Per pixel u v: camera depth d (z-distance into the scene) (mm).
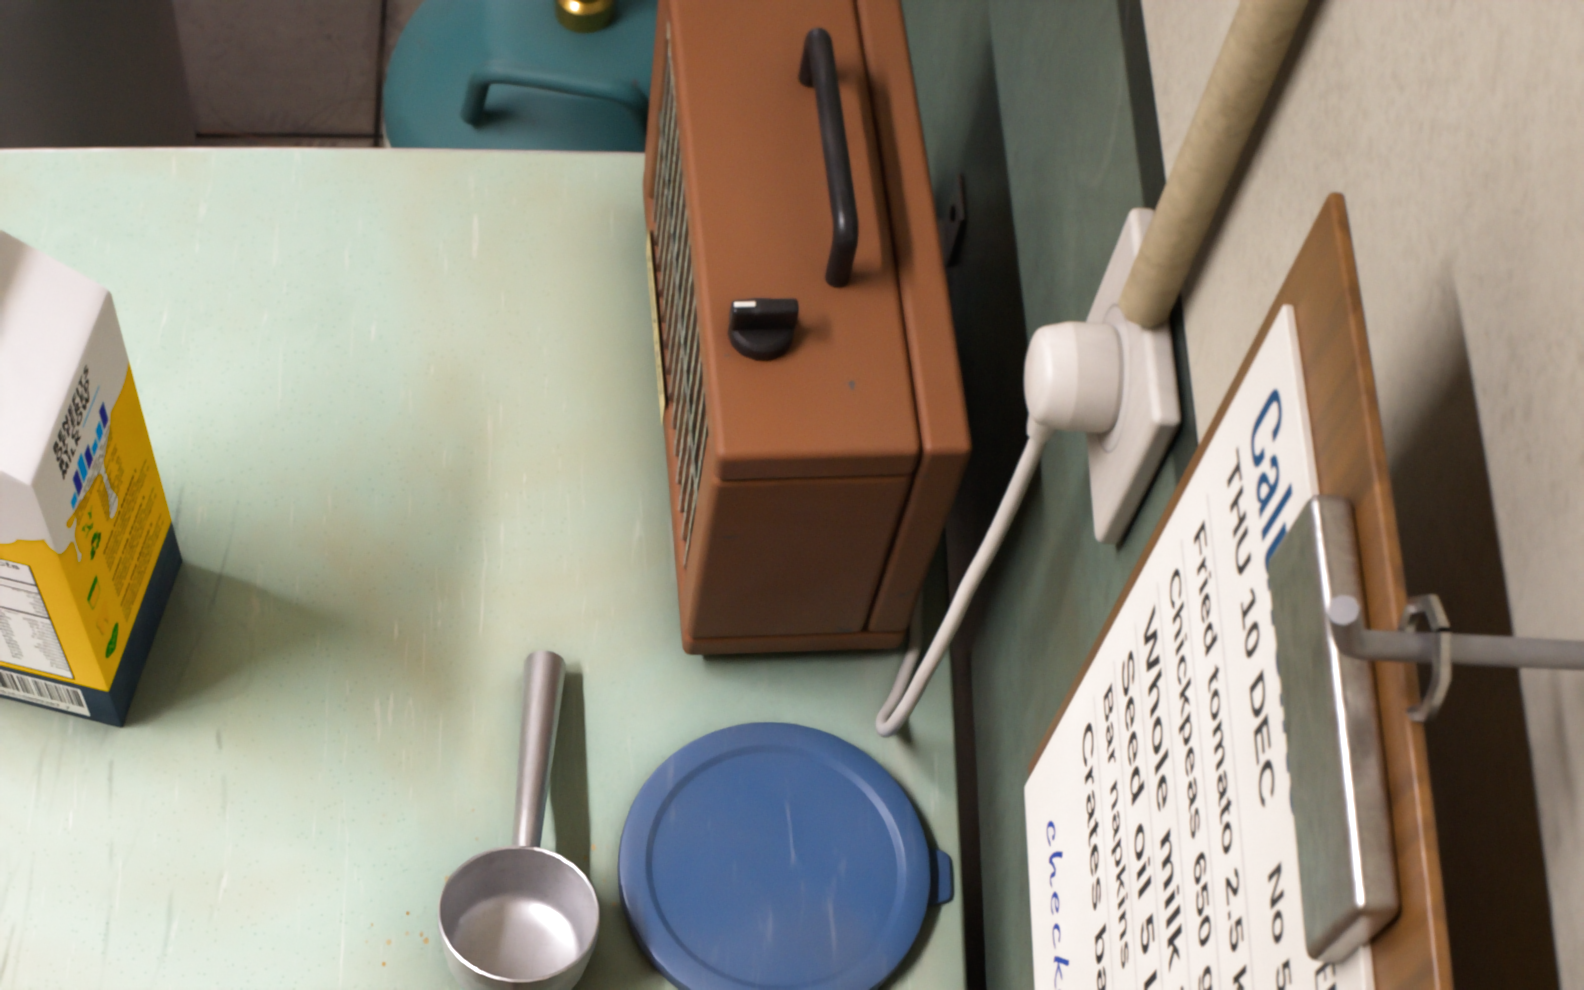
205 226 1136
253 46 2203
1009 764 975
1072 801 680
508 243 1128
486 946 1000
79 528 907
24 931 1016
